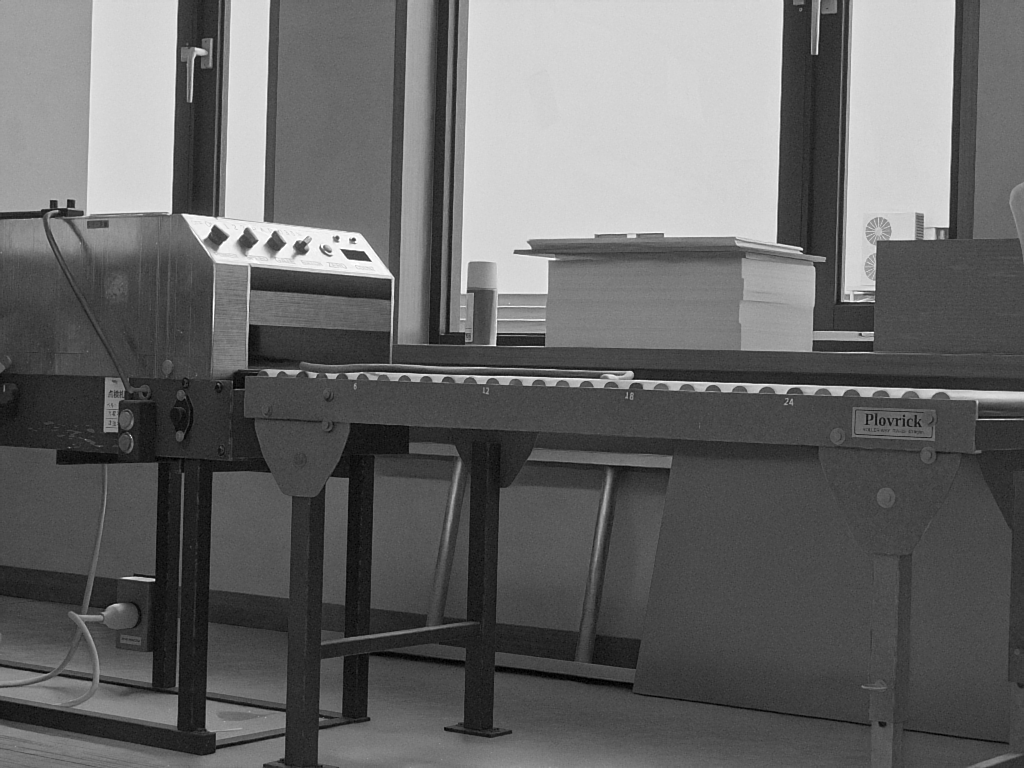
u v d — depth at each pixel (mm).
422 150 4161
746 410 2380
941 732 3218
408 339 4139
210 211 4576
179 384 2906
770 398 2362
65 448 3042
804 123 3697
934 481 2245
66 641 4021
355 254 3169
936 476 2244
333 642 2837
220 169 4582
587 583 3716
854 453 2302
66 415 3042
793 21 3711
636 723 3255
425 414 2657
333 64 4222
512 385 2576
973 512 3293
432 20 4178
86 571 4627
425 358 3726
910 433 2259
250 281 2930
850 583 3379
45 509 4710
